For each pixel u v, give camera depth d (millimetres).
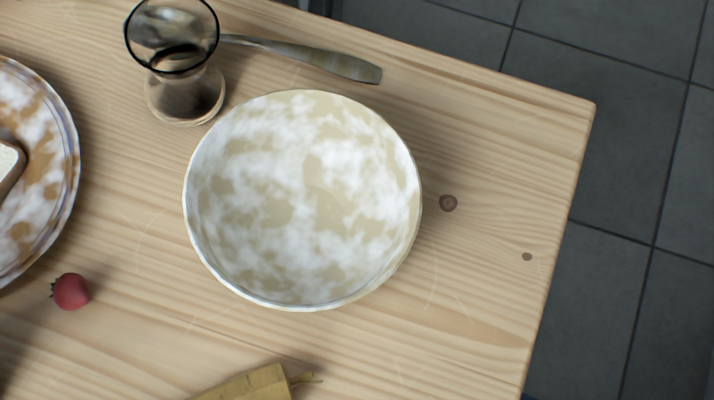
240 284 588
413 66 690
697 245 1442
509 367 609
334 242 629
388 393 600
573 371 1361
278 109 617
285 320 615
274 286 605
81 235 631
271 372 572
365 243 621
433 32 1564
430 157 663
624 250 1434
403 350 611
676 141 1506
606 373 1362
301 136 637
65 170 629
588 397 1348
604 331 1385
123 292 618
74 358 601
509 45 1561
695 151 1501
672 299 1408
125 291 618
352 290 595
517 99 683
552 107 681
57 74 676
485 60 1548
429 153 664
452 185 655
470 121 675
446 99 680
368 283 583
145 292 619
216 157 610
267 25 698
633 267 1424
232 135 612
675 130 1514
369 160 630
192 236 567
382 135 608
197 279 623
